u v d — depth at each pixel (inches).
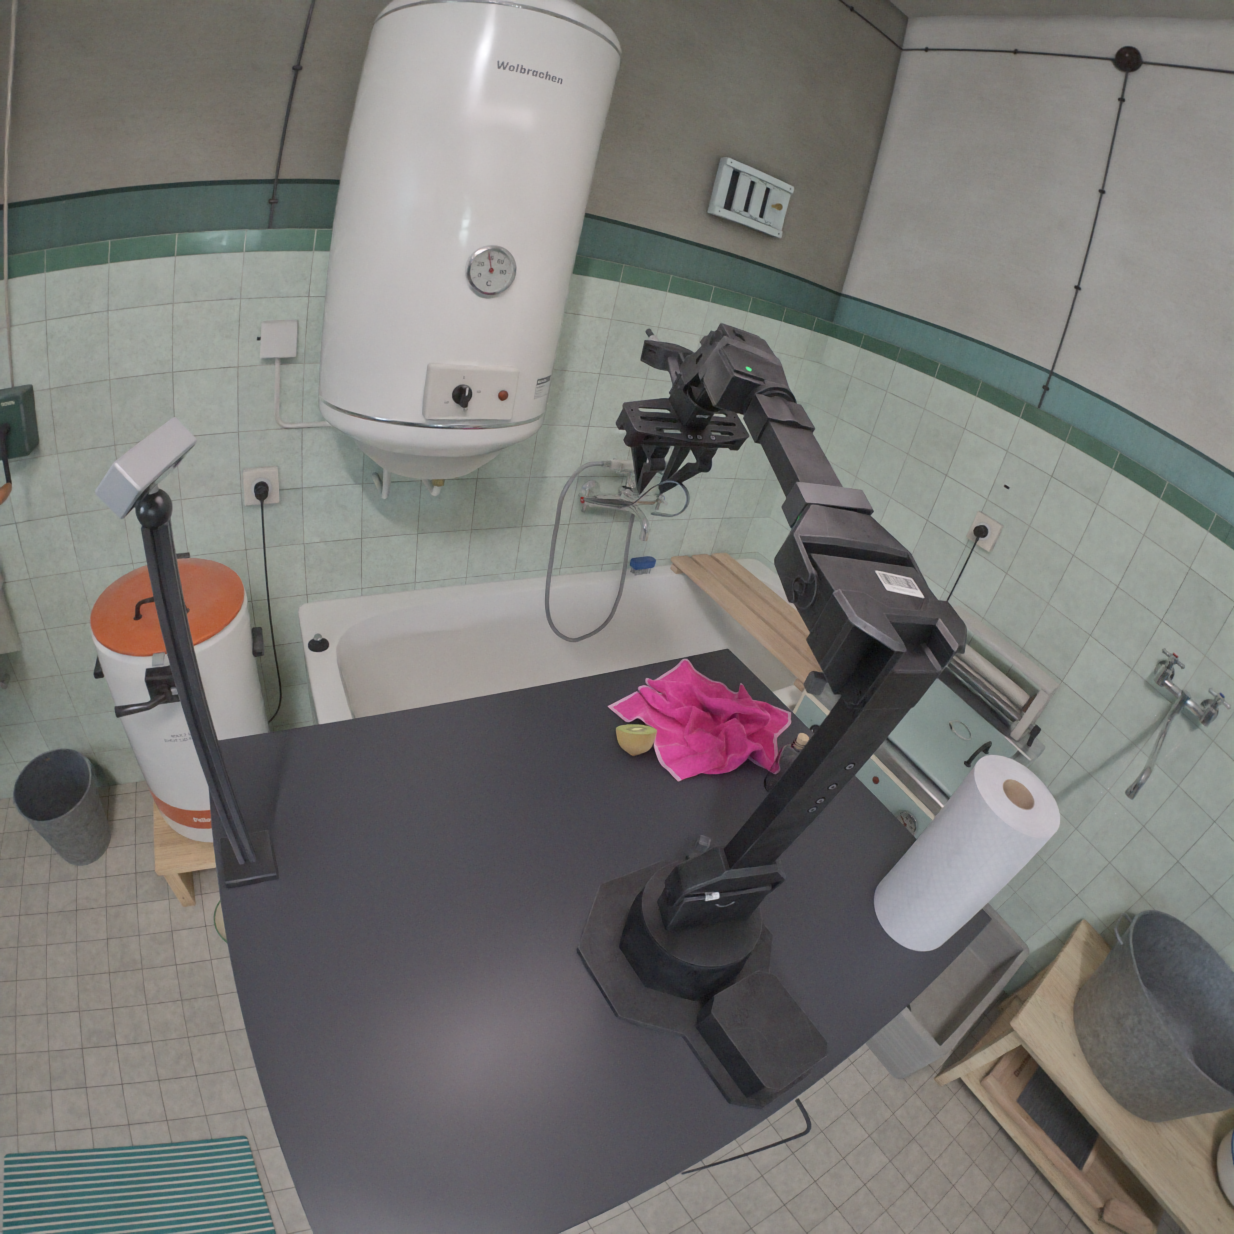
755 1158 38.55
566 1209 12.85
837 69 47.25
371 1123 14.05
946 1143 38.68
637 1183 13.99
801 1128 41.31
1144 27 23.59
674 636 84.76
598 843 26.62
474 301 32.42
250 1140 30.81
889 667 11.90
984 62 39.73
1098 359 42.24
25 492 35.34
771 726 36.15
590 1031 18.91
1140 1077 26.35
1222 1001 28.65
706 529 80.75
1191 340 32.98
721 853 18.33
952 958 23.29
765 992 19.31
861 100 51.03
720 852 18.35
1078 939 44.48
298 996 17.19
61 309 29.87
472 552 64.74
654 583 77.72
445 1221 11.71
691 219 53.51
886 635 11.54
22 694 43.27
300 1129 13.03
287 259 38.65
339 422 36.73
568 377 58.18
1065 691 50.64
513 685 74.60
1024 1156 35.77
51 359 31.47
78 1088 27.21
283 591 55.57
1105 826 46.09
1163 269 33.17
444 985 19.30
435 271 30.66
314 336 43.72
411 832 24.83
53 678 44.93
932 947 23.47
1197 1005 30.89
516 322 34.79
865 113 52.42
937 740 46.84
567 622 73.75
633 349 59.71
